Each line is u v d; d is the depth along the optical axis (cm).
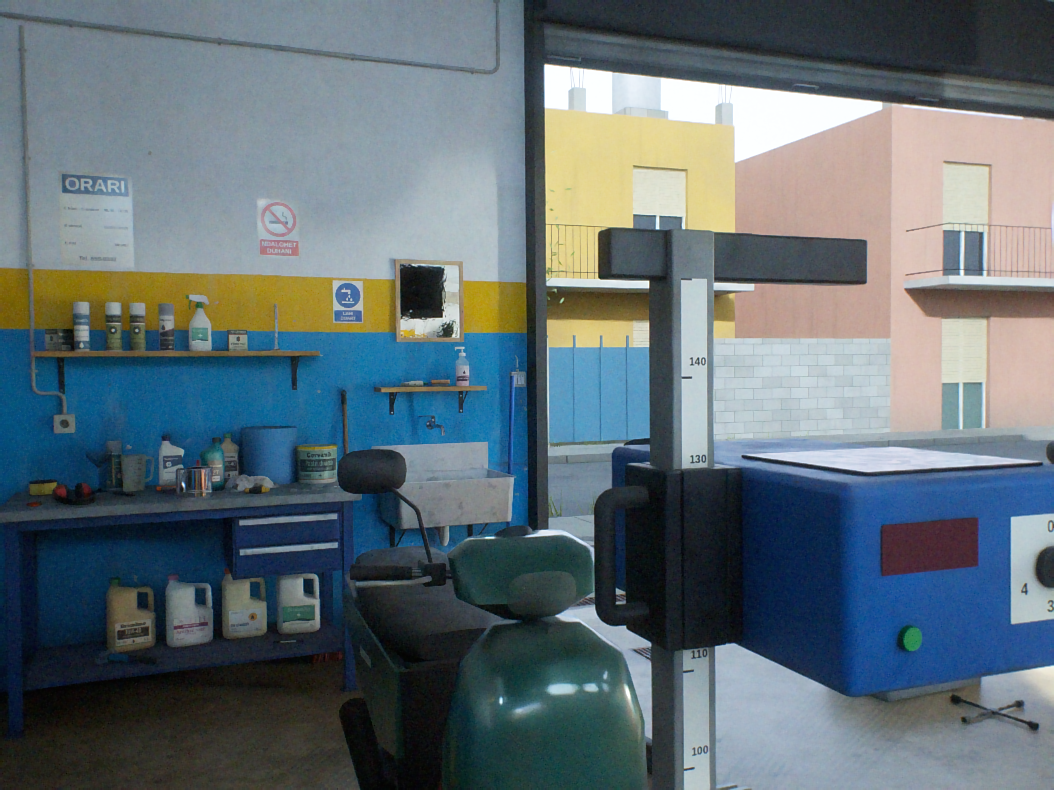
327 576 465.9
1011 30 588.1
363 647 270.0
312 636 435.4
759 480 93.8
